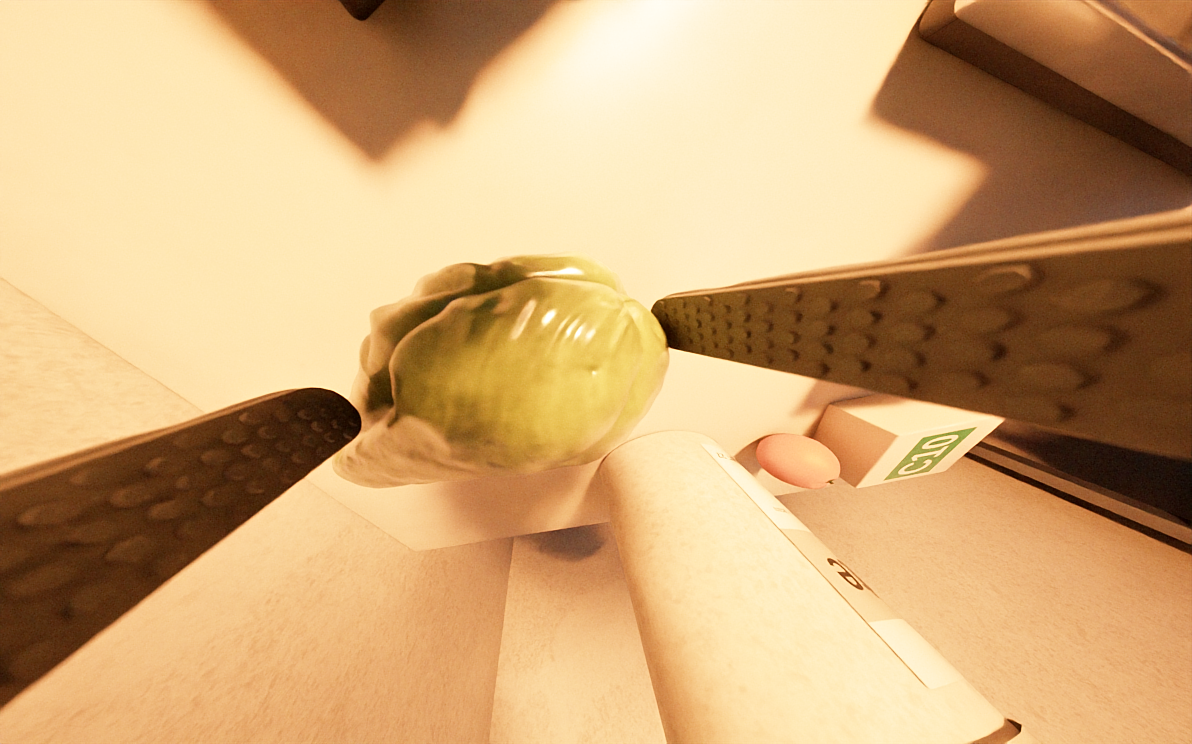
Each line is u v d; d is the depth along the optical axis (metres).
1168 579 0.399
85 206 0.083
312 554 0.172
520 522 0.250
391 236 0.098
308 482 0.179
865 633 0.080
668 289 0.124
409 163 0.086
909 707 0.066
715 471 0.147
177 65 0.069
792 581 0.093
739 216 0.108
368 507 0.204
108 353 0.112
